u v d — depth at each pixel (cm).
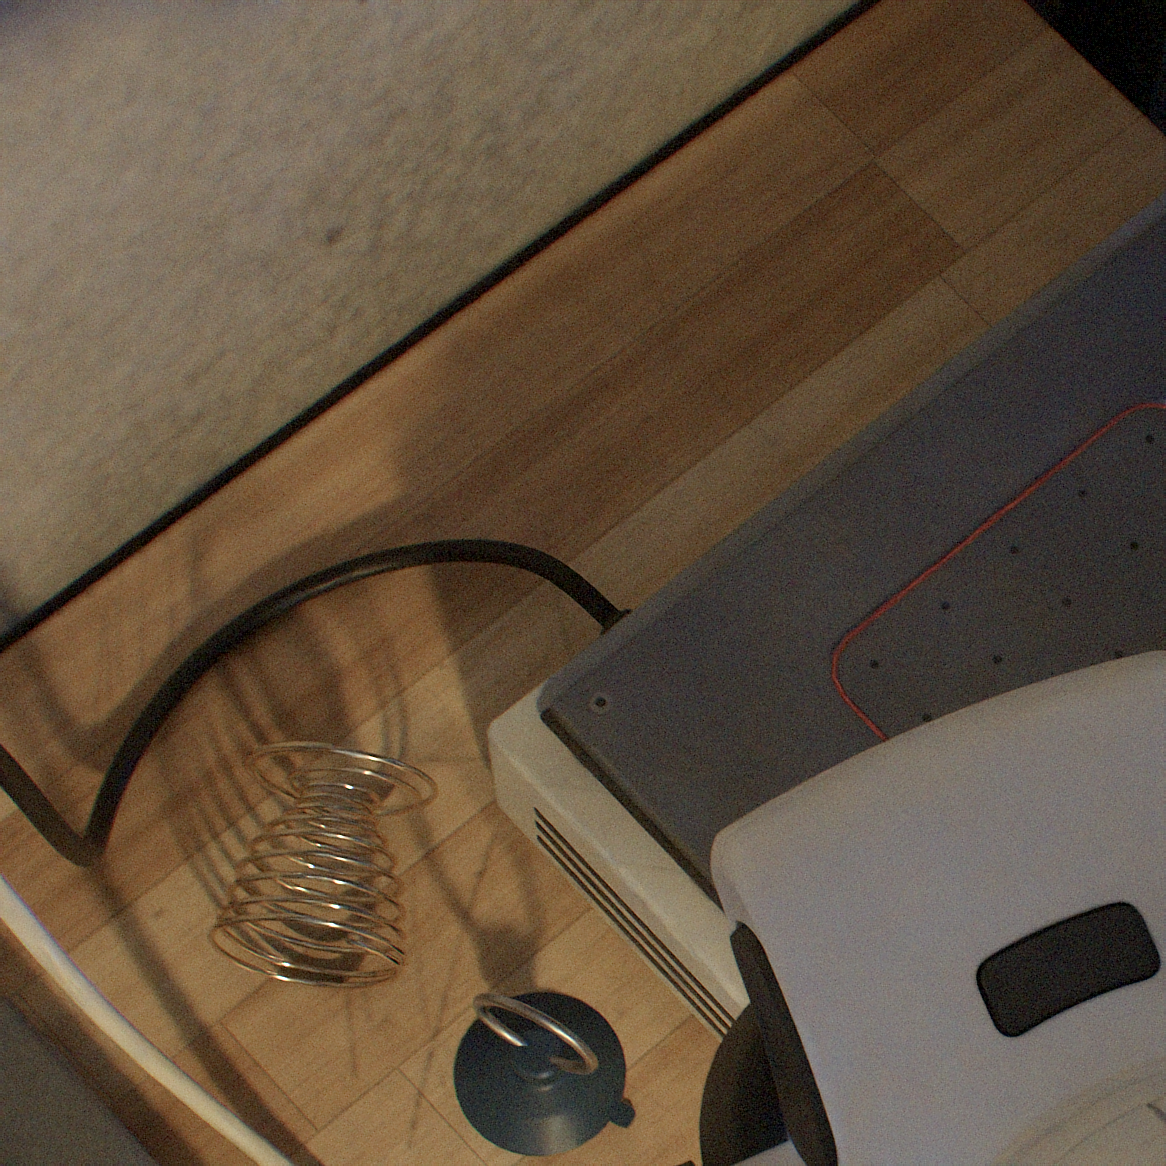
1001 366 92.3
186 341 89.8
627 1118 91.0
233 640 94.1
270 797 93.2
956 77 103.3
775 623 89.0
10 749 92.9
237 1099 90.3
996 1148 40.0
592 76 95.3
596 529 97.0
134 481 93.5
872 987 40.0
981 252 101.3
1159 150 103.1
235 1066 90.6
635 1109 91.3
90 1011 83.5
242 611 95.0
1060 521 90.8
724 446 98.3
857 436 92.3
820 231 101.0
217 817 92.9
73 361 86.4
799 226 101.0
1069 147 102.8
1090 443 91.7
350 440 97.1
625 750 87.4
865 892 40.2
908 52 103.4
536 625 95.8
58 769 92.9
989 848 40.5
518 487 97.2
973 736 40.8
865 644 89.0
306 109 85.5
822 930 40.0
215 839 92.7
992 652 89.3
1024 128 102.9
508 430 97.7
